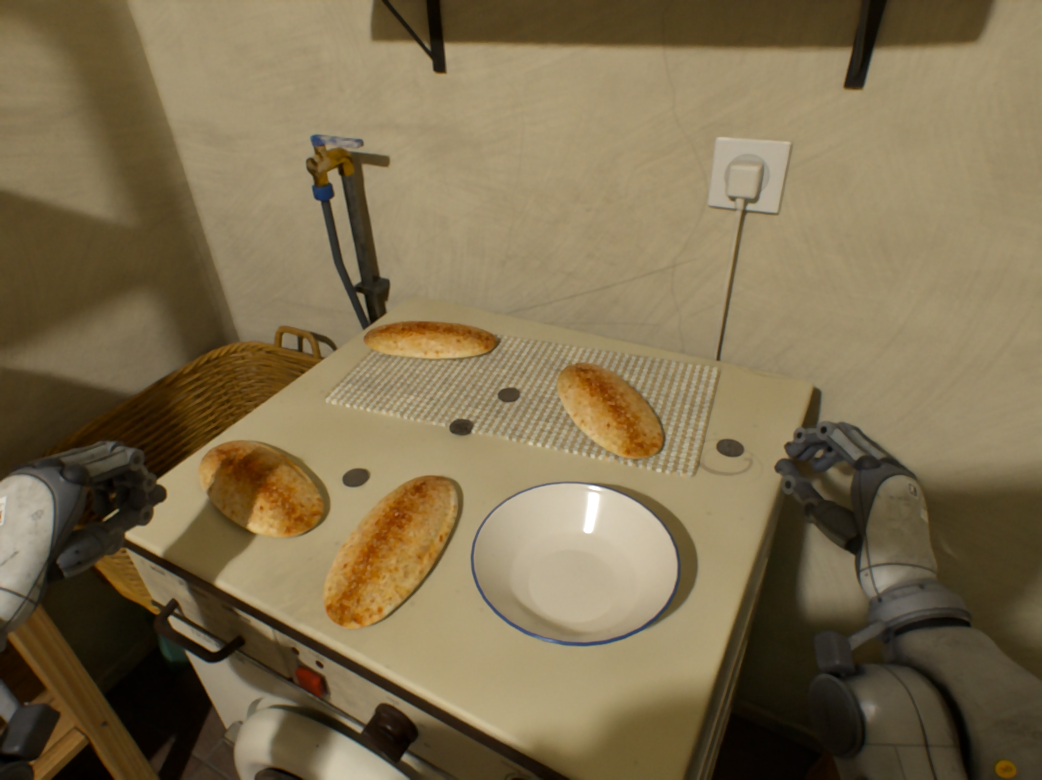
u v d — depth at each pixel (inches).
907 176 29.21
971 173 28.12
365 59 39.62
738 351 37.39
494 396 32.77
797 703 49.97
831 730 18.05
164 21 46.04
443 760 23.29
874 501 21.57
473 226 41.94
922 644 19.18
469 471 28.68
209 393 54.31
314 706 27.95
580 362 34.75
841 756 17.81
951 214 29.16
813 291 33.68
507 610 21.37
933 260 30.38
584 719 19.71
